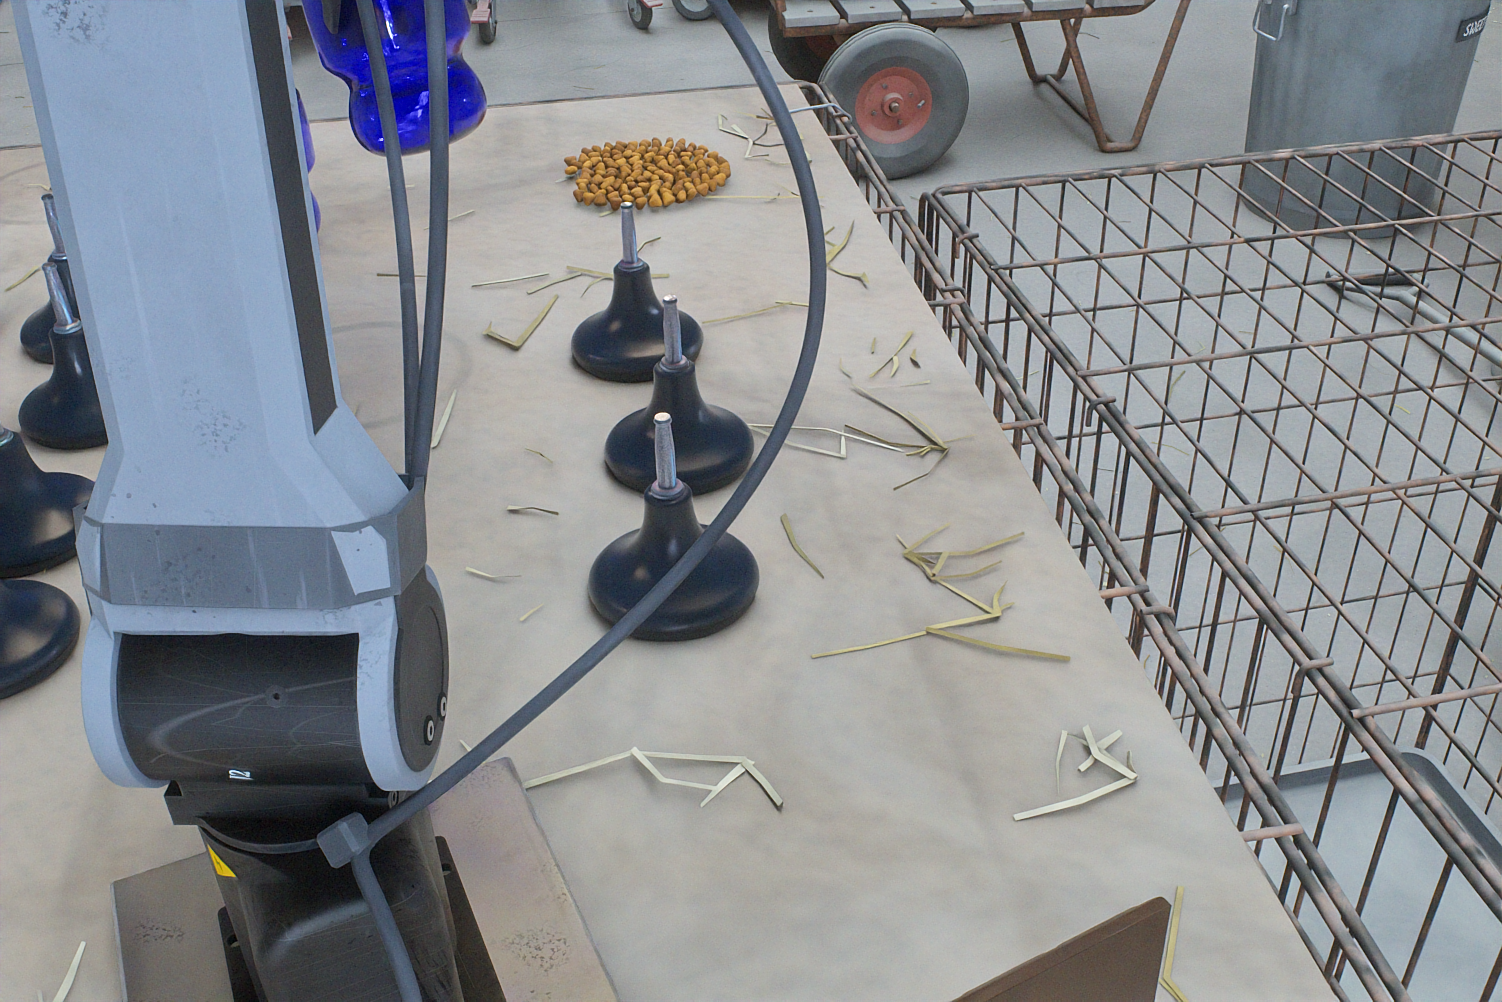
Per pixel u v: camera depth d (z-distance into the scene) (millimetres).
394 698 370
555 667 607
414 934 394
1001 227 2896
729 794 544
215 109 311
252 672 369
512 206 1019
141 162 315
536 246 961
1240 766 568
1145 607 648
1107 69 3704
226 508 352
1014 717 575
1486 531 1453
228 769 380
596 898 504
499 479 727
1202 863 510
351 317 881
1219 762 1649
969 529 682
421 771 396
